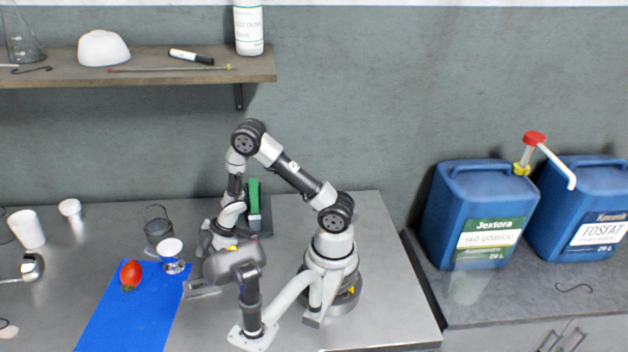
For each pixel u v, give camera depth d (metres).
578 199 1.285
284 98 1.206
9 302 1.020
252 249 0.551
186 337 0.956
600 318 1.337
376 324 0.999
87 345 0.931
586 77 1.271
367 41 1.125
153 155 1.278
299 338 0.962
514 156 1.441
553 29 1.161
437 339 0.968
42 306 1.013
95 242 1.201
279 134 1.281
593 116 1.369
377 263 1.163
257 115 1.231
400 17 1.093
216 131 1.250
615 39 1.202
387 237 1.251
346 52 1.138
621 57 1.241
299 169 0.857
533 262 1.455
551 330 1.352
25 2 0.973
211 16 1.039
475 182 1.266
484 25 1.131
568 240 1.376
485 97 1.277
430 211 1.423
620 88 1.311
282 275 1.119
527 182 1.274
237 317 1.005
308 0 1.041
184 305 1.029
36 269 1.037
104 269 1.117
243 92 1.180
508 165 1.275
